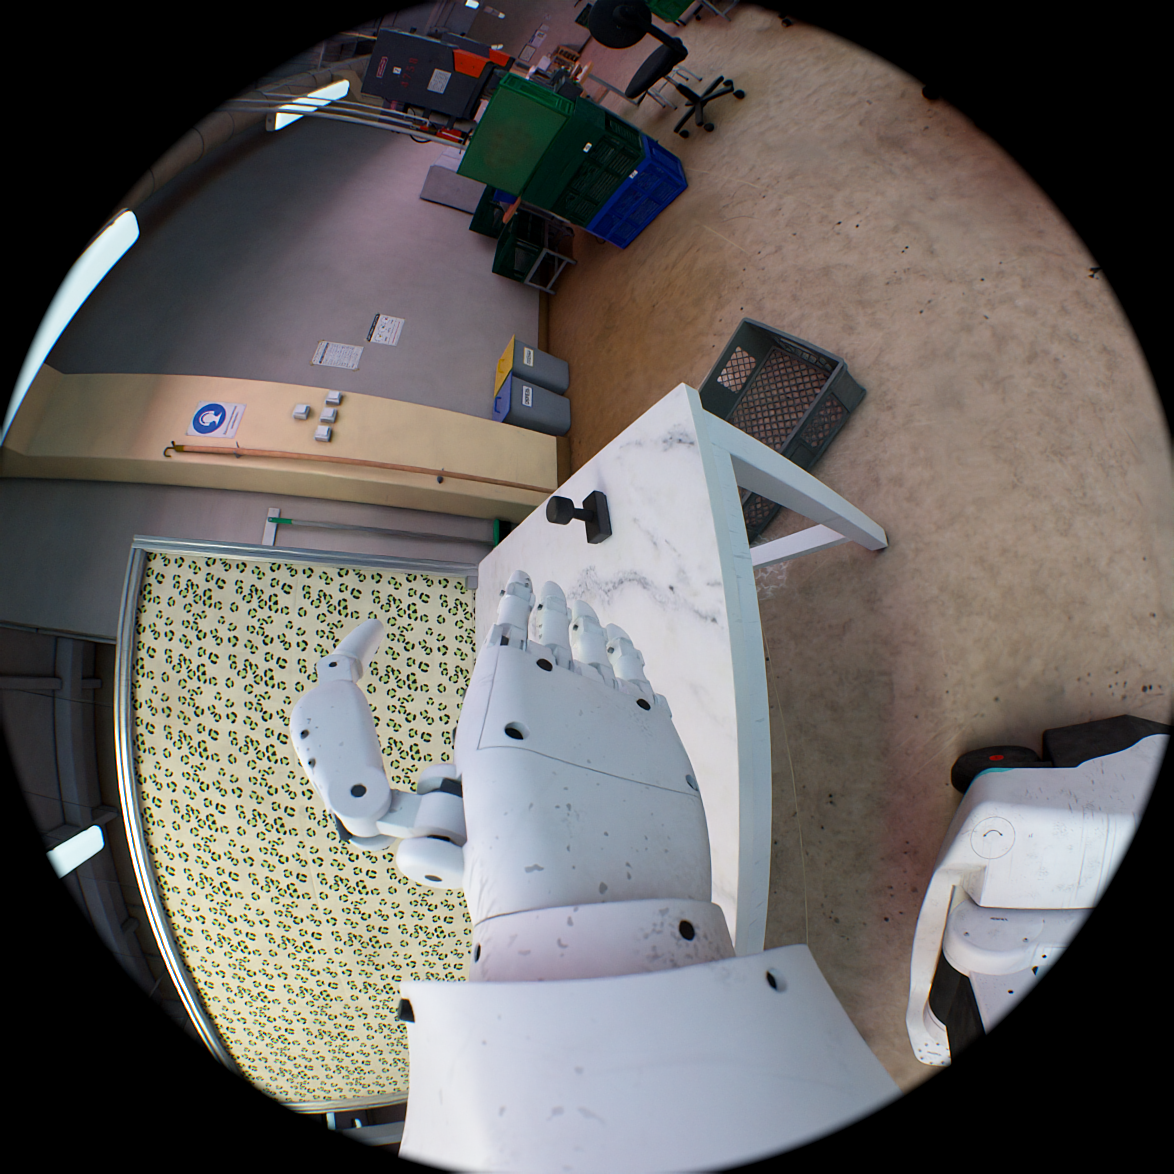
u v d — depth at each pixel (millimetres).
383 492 1628
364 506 1716
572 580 473
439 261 2277
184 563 517
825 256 769
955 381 534
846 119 510
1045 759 305
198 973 261
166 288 1039
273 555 618
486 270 2520
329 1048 335
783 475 413
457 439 1783
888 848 588
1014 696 429
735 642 267
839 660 806
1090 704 279
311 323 1656
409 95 852
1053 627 373
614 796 79
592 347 2024
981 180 277
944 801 510
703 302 1246
